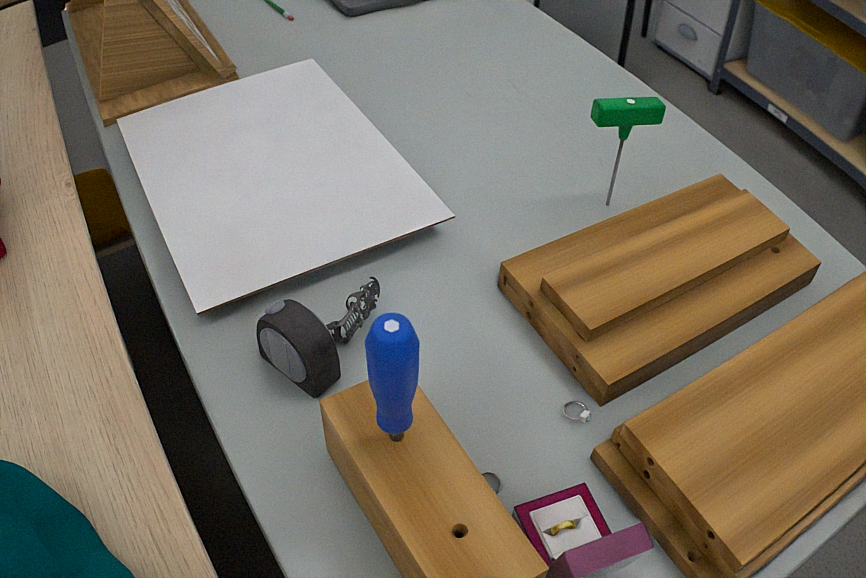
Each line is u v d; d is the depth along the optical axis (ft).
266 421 1.998
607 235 2.390
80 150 7.320
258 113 2.840
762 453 1.781
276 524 1.791
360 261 2.421
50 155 2.470
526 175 2.751
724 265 2.266
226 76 3.085
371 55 3.319
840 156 7.095
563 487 1.891
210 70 3.148
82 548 1.402
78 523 1.466
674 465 1.759
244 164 2.619
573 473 1.920
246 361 2.132
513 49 3.402
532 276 2.254
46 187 2.346
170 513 1.584
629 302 2.124
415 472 1.656
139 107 2.951
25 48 3.052
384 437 1.715
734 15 7.645
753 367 1.972
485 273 2.403
